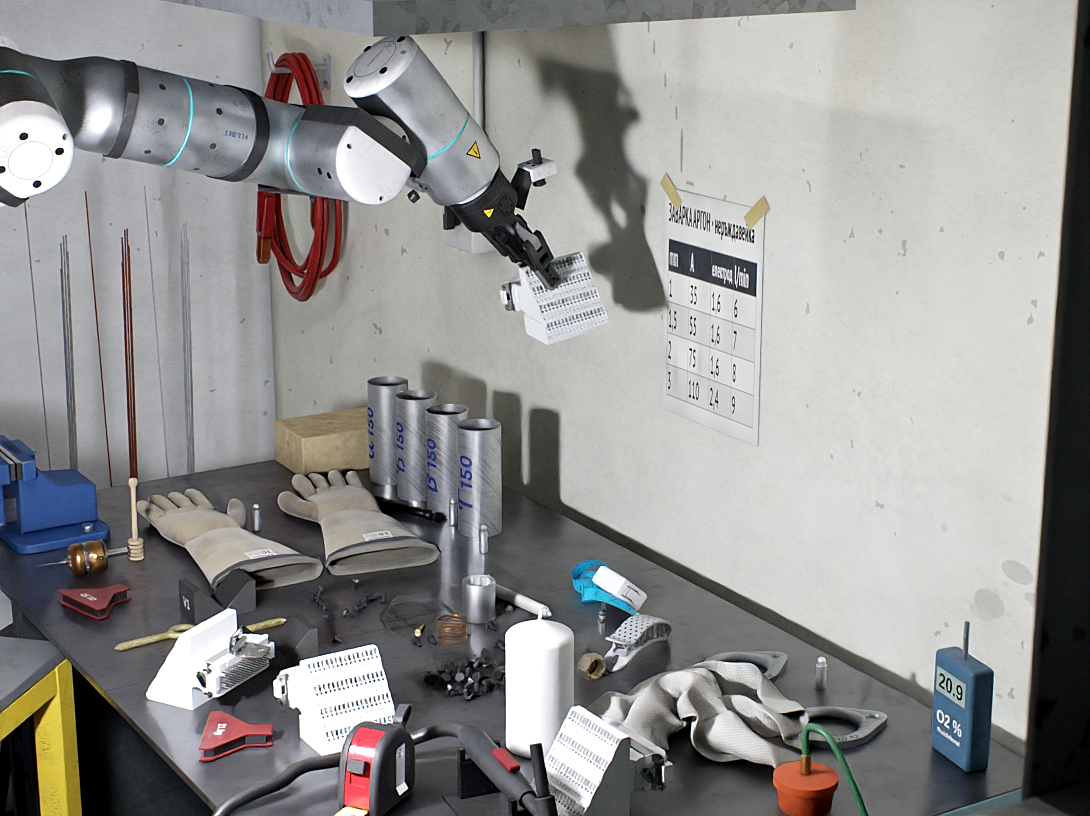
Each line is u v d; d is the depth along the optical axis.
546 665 2.002
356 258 3.393
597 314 2.465
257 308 3.730
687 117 2.502
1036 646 0.466
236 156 2.235
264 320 3.743
